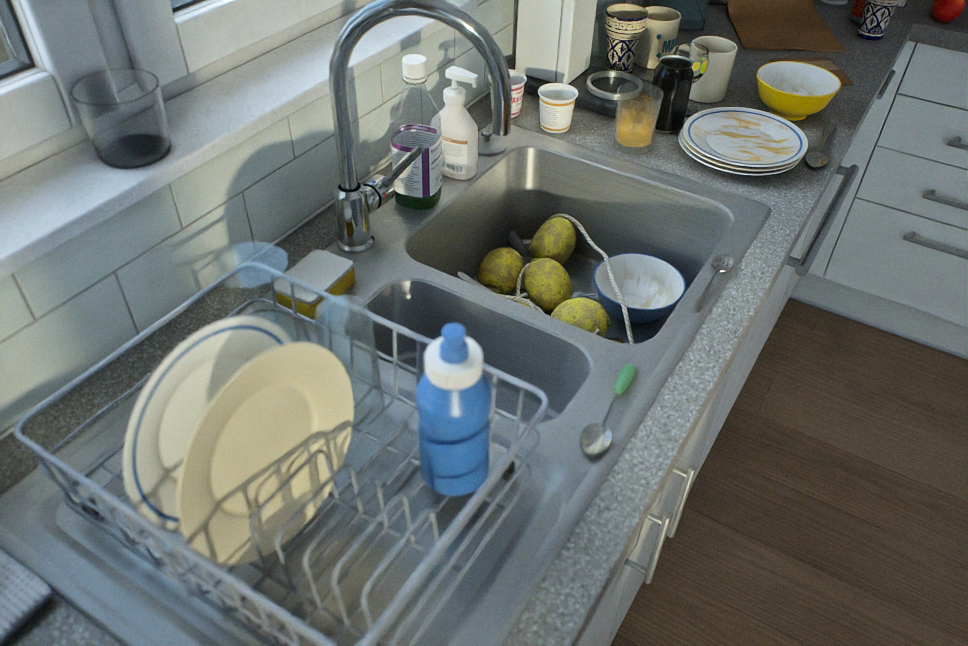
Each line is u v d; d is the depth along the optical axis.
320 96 1.048
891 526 1.835
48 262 0.800
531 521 0.760
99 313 0.880
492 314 1.001
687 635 1.627
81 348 0.876
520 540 0.743
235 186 0.988
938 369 2.230
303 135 1.063
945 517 1.857
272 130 1.008
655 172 1.246
